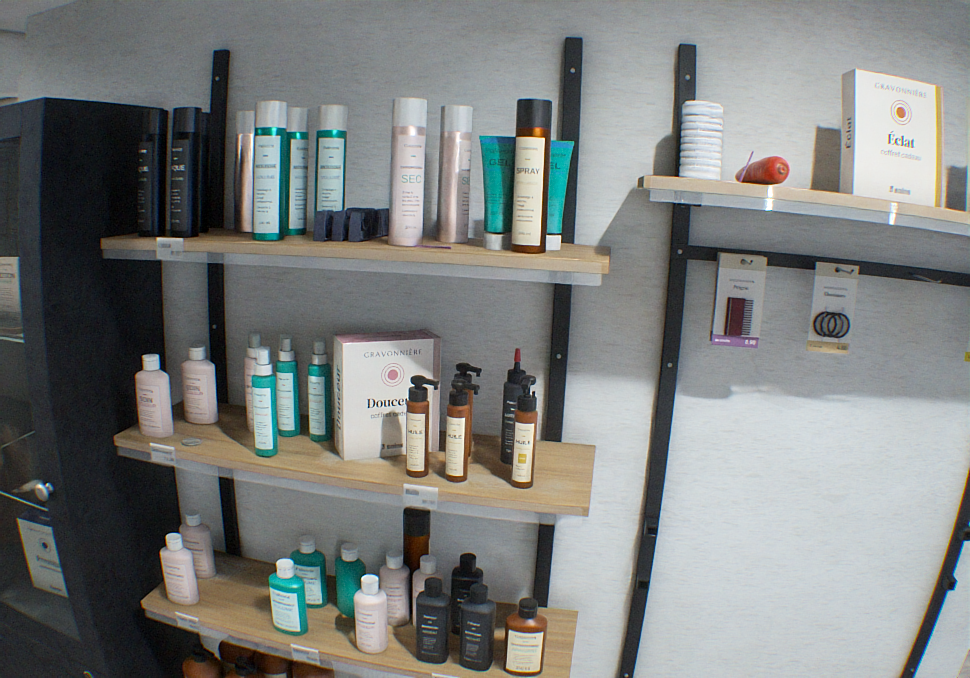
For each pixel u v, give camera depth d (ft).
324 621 4.182
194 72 4.357
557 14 3.880
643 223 4.009
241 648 4.615
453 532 4.582
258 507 4.844
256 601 4.318
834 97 3.655
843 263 3.734
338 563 4.236
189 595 4.135
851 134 3.181
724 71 3.761
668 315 4.011
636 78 3.866
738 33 3.701
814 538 4.133
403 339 3.838
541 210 3.307
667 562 4.345
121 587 4.192
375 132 4.205
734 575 4.277
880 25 3.500
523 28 3.931
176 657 4.824
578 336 4.197
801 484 4.092
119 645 4.095
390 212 3.473
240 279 4.548
